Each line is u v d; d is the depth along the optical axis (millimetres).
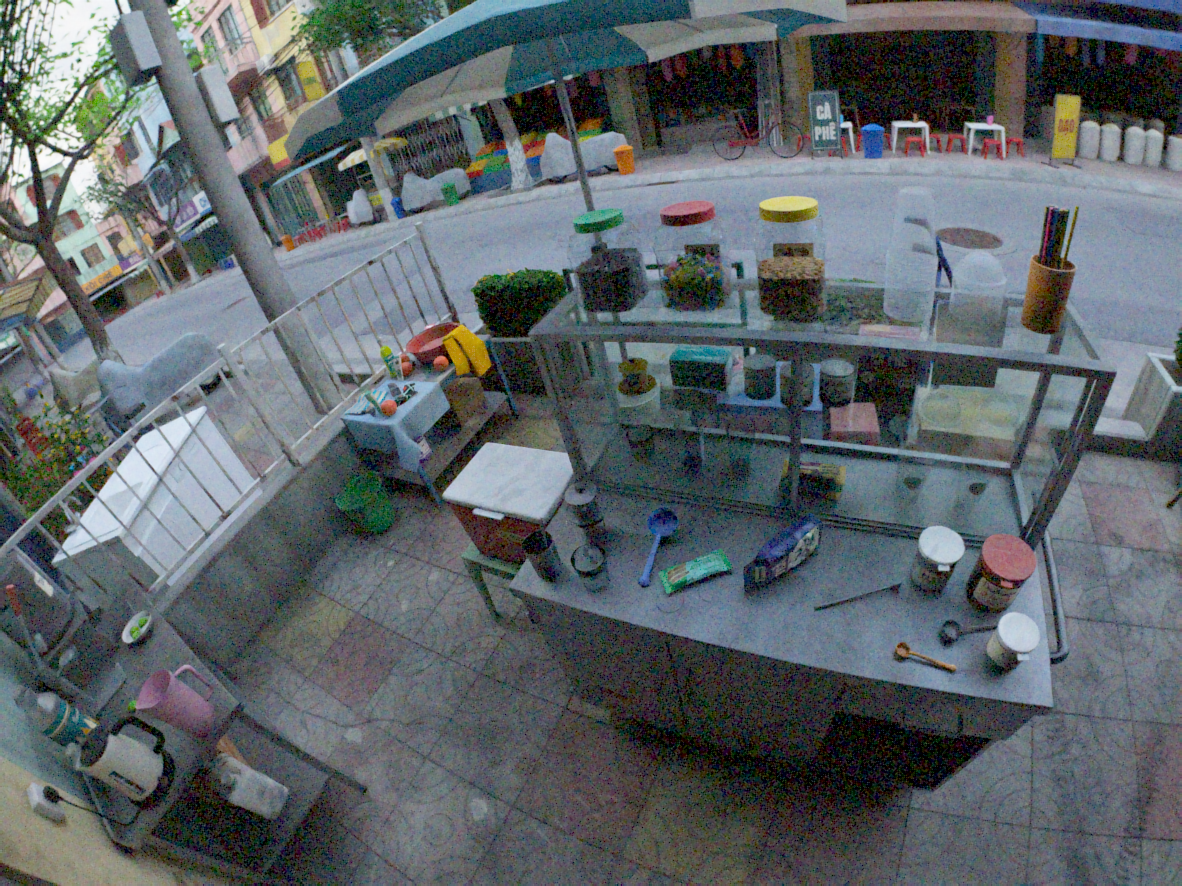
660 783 1422
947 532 840
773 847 1179
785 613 926
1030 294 653
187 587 1956
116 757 836
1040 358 628
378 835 1422
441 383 2678
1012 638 661
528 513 1494
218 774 1193
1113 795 893
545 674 1837
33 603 1128
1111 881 724
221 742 1442
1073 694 1175
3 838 470
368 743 1722
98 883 604
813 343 808
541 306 3020
